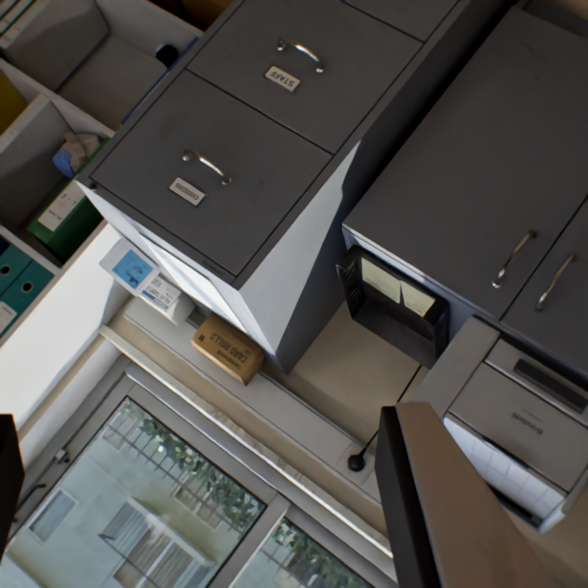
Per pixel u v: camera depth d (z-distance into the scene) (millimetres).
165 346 2244
